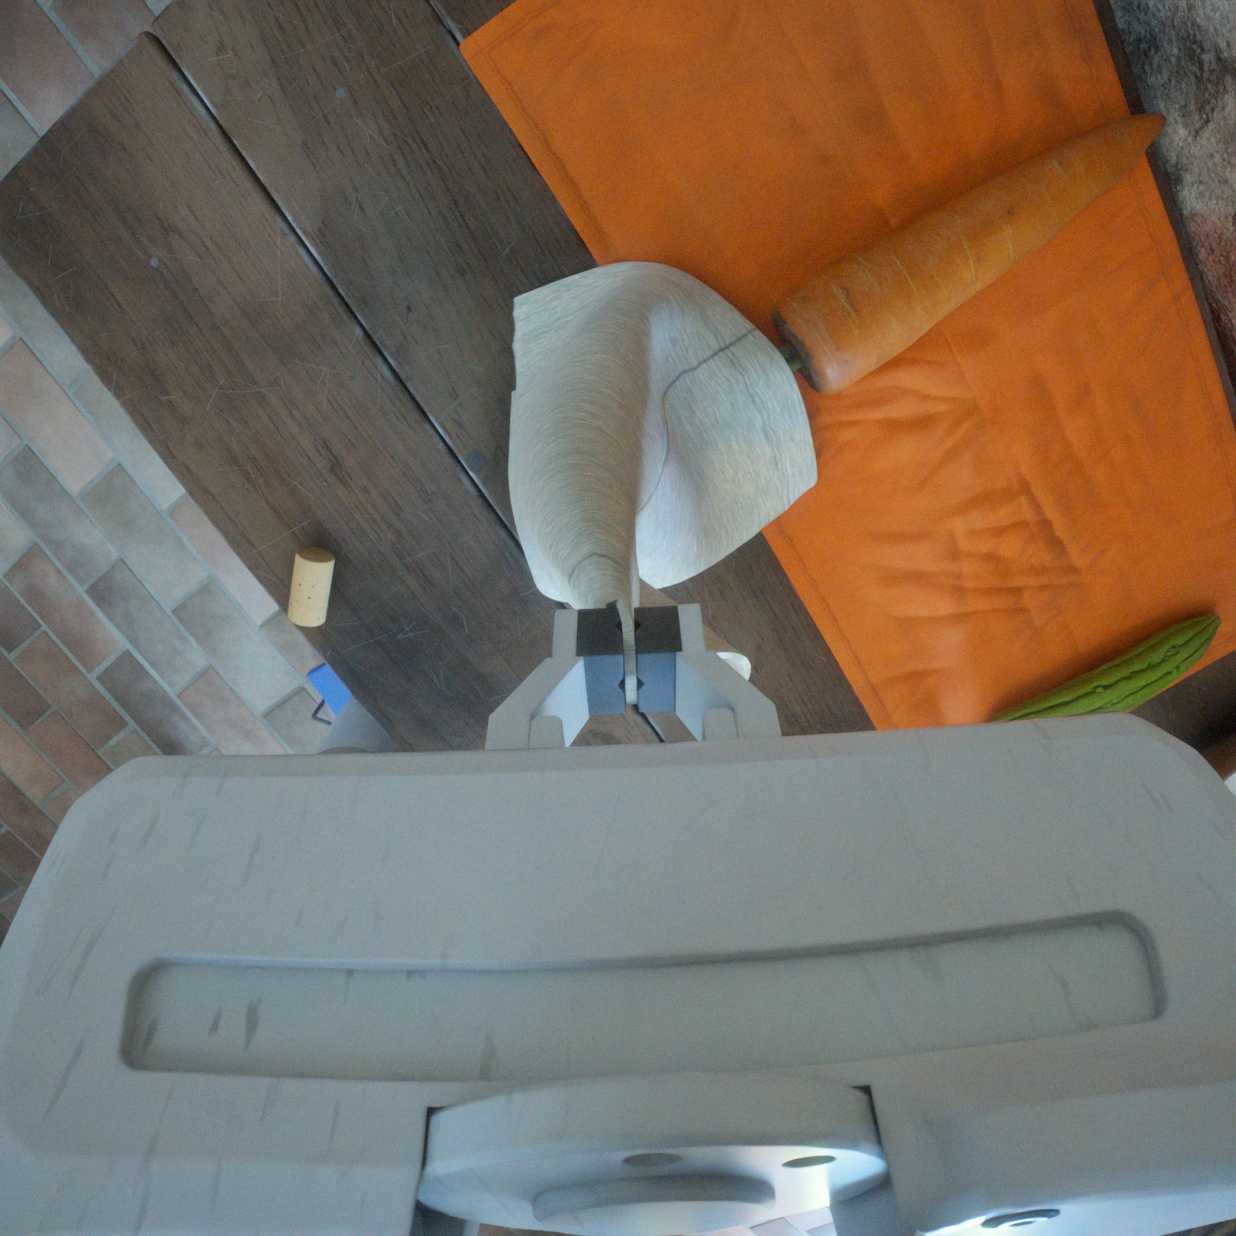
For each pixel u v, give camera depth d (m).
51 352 1.185
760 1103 0.071
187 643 1.417
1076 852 0.104
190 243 0.380
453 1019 0.092
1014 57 0.344
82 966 0.093
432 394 0.418
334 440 0.428
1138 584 0.463
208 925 0.099
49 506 1.298
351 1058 0.088
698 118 0.359
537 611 0.472
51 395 1.215
